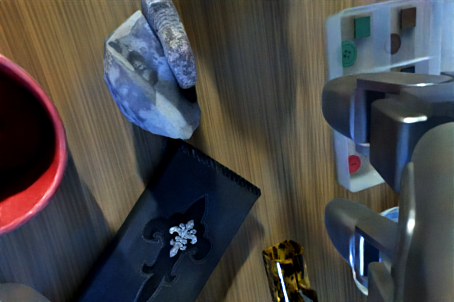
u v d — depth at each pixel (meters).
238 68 0.334
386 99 0.100
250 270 0.389
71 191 0.299
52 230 0.300
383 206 0.448
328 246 0.426
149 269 0.315
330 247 0.428
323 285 0.435
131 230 0.303
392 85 0.103
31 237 0.295
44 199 0.205
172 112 0.246
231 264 0.377
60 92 0.281
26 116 0.269
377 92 0.117
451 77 0.099
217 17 0.317
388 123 0.088
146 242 0.308
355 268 0.144
